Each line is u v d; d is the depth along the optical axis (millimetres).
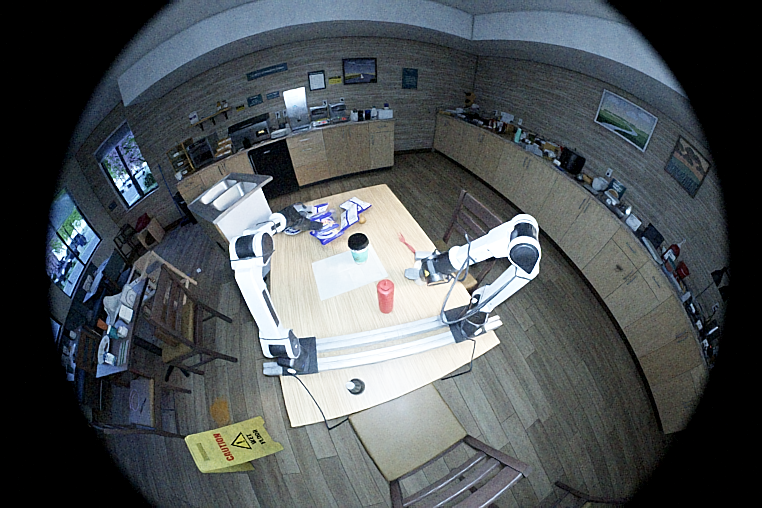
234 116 1823
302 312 702
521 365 1168
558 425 793
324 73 1932
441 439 607
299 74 1802
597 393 848
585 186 1288
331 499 597
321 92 2159
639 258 852
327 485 668
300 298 740
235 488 478
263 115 1751
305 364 533
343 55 1790
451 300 739
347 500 603
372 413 694
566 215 1626
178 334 679
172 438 537
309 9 752
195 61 652
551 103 1603
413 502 333
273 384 1094
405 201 2454
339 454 829
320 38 1456
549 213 1849
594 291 1489
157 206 1919
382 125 2368
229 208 1048
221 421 819
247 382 1069
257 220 1325
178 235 2198
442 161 3409
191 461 481
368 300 742
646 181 819
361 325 677
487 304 468
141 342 663
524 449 746
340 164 2617
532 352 1222
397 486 450
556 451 655
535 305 1491
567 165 1495
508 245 335
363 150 2580
